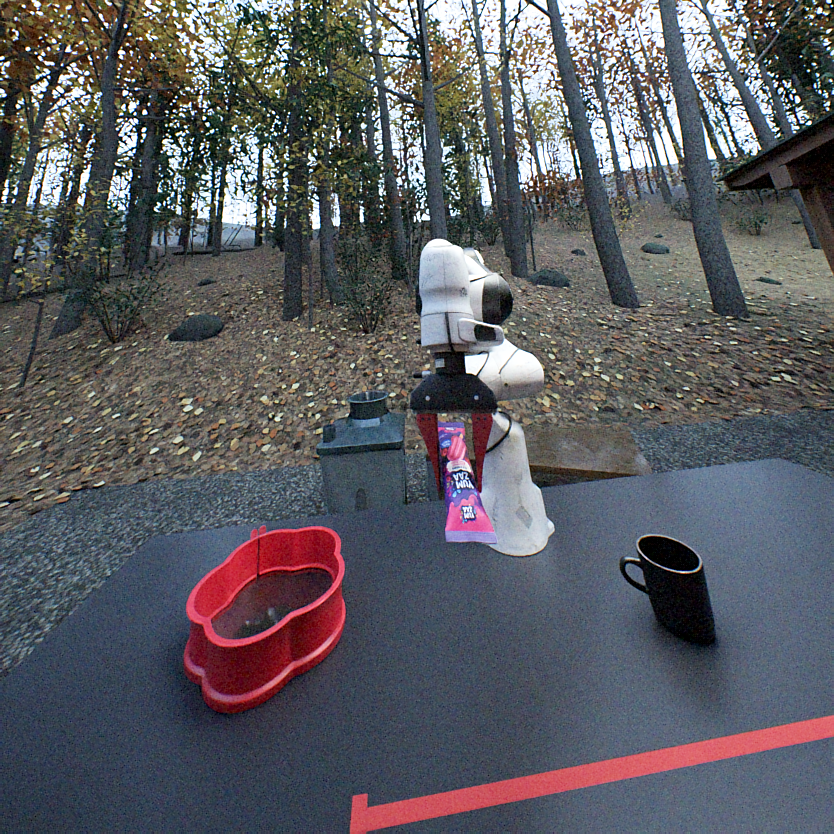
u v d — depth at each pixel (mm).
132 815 359
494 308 588
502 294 592
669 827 321
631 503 813
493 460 740
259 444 3380
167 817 356
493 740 396
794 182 3412
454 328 494
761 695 417
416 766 379
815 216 3436
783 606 527
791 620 505
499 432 744
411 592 611
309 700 453
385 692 455
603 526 741
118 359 5005
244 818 350
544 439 2106
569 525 754
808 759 358
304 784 372
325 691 462
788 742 373
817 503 757
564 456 1861
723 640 485
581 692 436
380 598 604
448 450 485
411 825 336
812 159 3687
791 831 313
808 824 316
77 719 454
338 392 4061
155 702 466
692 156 6084
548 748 385
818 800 330
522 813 338
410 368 4407
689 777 353
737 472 906
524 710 422
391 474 1868
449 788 359
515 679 457
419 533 769
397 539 755
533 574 628
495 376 773
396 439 1912
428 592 608
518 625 533
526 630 524
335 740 408
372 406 2099
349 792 363
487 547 708
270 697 461
